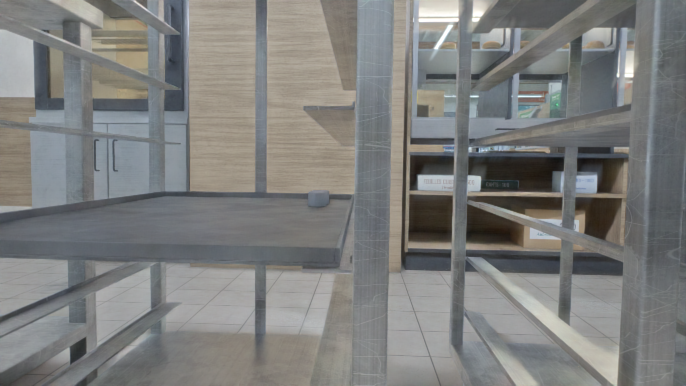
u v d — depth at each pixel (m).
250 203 0.799
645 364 0.306
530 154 2.271
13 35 3.589
